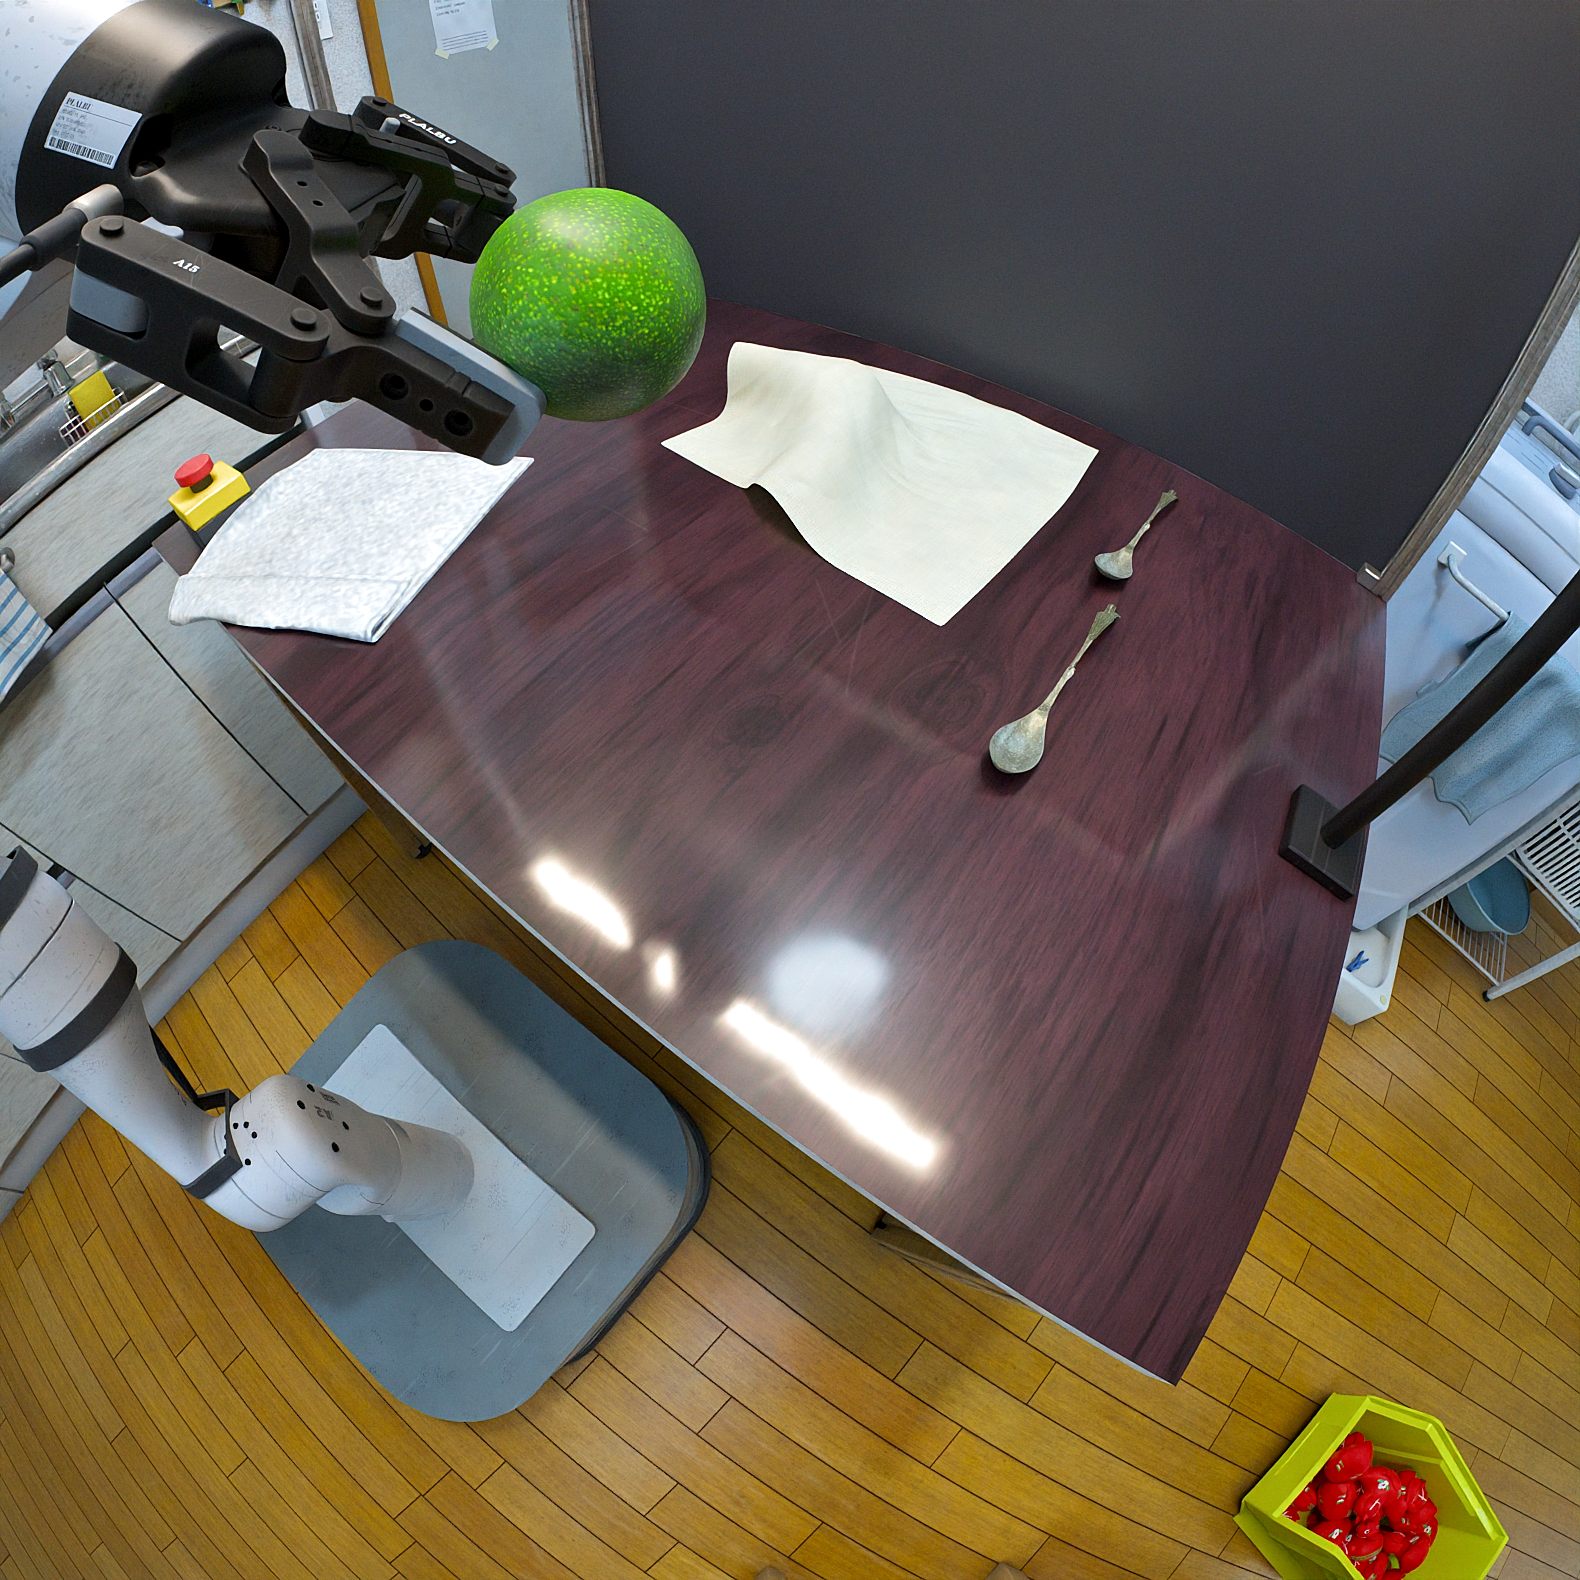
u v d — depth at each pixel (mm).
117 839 779
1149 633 456
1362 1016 955
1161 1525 613
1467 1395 587
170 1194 865
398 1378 547
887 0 355
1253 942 339
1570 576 409
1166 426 559
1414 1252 767
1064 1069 311
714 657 440
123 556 630
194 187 77
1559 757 489
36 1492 490
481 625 460
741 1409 764
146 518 603
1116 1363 764
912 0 346
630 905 357
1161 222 410
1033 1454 707
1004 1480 690
